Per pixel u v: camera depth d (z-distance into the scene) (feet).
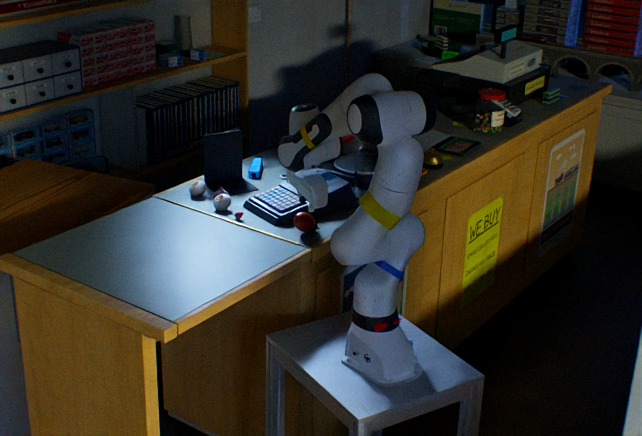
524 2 20.617
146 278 8.299
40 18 12.421
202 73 16.393
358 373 7.939
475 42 21.681
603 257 16.071
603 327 13.852
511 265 13.503
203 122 15.668
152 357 7.832
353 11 19.735
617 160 18.272
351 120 7.157
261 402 10.038
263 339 9.722
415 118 7.214
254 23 17.246
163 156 15.102
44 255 8.677
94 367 8.205
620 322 14.002
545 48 18.952
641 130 17.813
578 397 12.159
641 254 16.218
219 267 8.532
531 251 14.022
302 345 8.336
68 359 8.411
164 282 8.236
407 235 7.715
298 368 8.064
